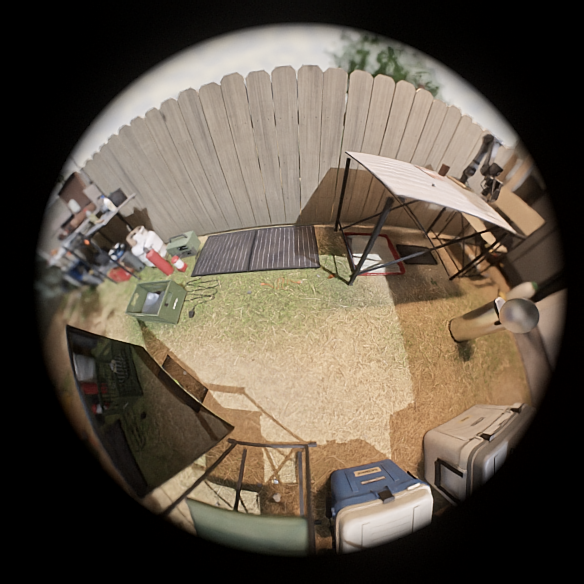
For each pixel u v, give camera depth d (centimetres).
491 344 67.3
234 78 31.2
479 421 32.6
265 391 69.1
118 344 51.1
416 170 60.2
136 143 42.3
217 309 93.9
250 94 40.6
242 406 64.5
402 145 63.1
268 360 77.8
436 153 60.5
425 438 45.9
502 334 68.0
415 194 38.5
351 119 54.4
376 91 37.2
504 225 38.8
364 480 33.8
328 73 32.2
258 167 82.7
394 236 128.0
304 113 52.9
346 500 24.3
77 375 16.2
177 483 33.0
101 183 50.0
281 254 112.6
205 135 55.8
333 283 101.8
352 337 83.1
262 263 108.7
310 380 72.0
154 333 83.8
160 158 58.3
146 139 43.4
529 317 24.9
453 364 67.0
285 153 75.6
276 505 33.8
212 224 122.5
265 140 66.5
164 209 95.5
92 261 110.3
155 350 77.3
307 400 66.5
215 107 42.8
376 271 103.7
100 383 22.9
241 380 71.8
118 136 32.1
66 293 108.9
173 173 71.4
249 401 66.1
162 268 100.3
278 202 110.8
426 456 39.4
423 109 38.4
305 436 56.6
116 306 94.6
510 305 34.1
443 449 32.1
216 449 50.0
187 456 24.2
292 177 92.0
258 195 103.2
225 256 114.3
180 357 76.5
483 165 38.1
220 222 121.9
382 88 34.9
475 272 100.9
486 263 113.1
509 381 47.9
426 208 106.7
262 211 117.5
